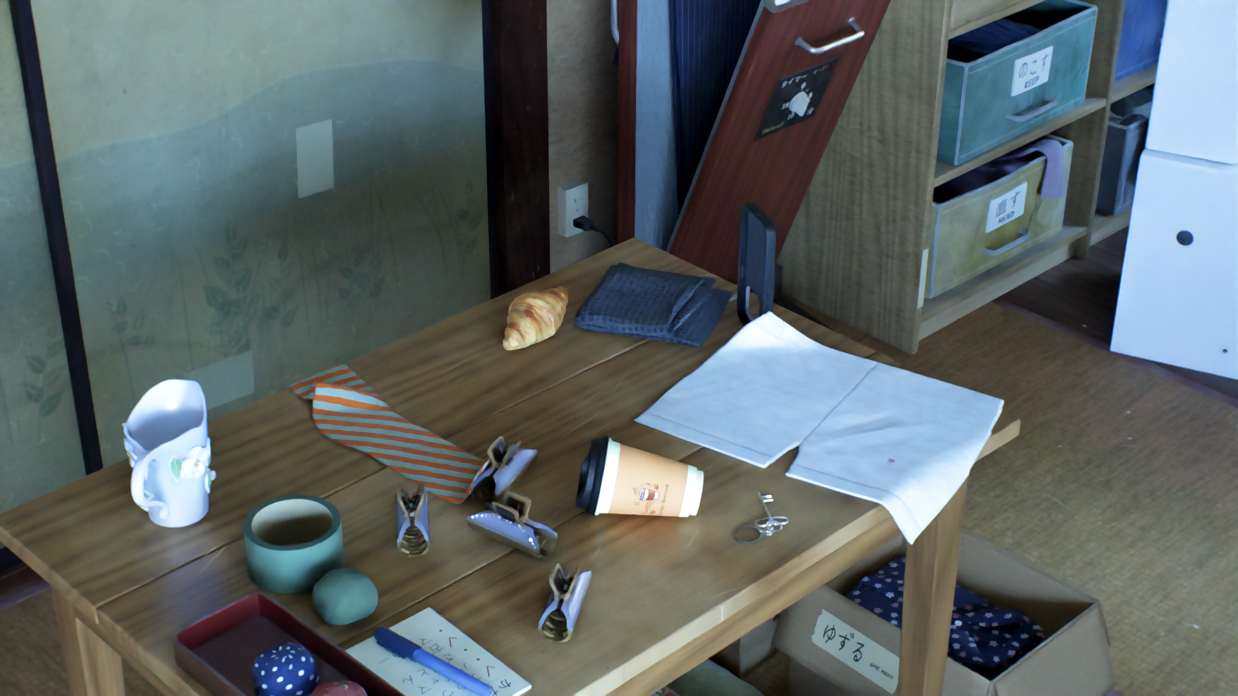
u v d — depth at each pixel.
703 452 2.014
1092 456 3.289
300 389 2.111
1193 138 3.367
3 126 2.699
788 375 2.144
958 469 1.995
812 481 1.963
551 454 2.009
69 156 2.752
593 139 3.507
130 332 2.944
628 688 1.793
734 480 1.969
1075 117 3.680
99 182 2.804
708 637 1.859
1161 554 3.045
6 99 2.686
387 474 1.974
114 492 1.942
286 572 1.787
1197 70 3.309
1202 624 2.891
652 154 3.329
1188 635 2.868
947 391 2.117
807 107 3.256
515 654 1.726
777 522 1.901
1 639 2.842
